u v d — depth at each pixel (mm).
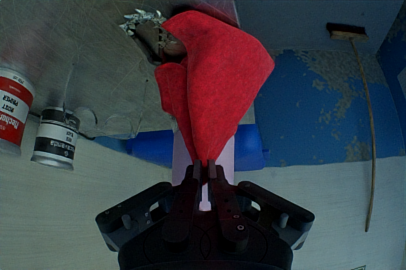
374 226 697
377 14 580
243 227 76
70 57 161
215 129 166
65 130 295
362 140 864
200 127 155
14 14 73
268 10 860
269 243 75
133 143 681
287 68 1132
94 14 112
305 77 1079
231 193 107
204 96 151
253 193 115
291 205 100
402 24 479
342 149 900
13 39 100
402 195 660
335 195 850
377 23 644
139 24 134
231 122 175
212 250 74
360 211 765
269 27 996
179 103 186
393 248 582
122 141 776
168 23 123
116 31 138
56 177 436
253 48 152
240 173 1053
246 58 155
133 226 94
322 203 865
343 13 706
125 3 109
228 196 105
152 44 162
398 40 580
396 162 734
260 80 181
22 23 88
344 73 995
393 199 686
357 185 814
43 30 109
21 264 233
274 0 778
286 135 1029
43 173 390
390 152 767
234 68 155
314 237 825
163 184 124
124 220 89
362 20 687
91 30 130
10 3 60
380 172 771
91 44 149
